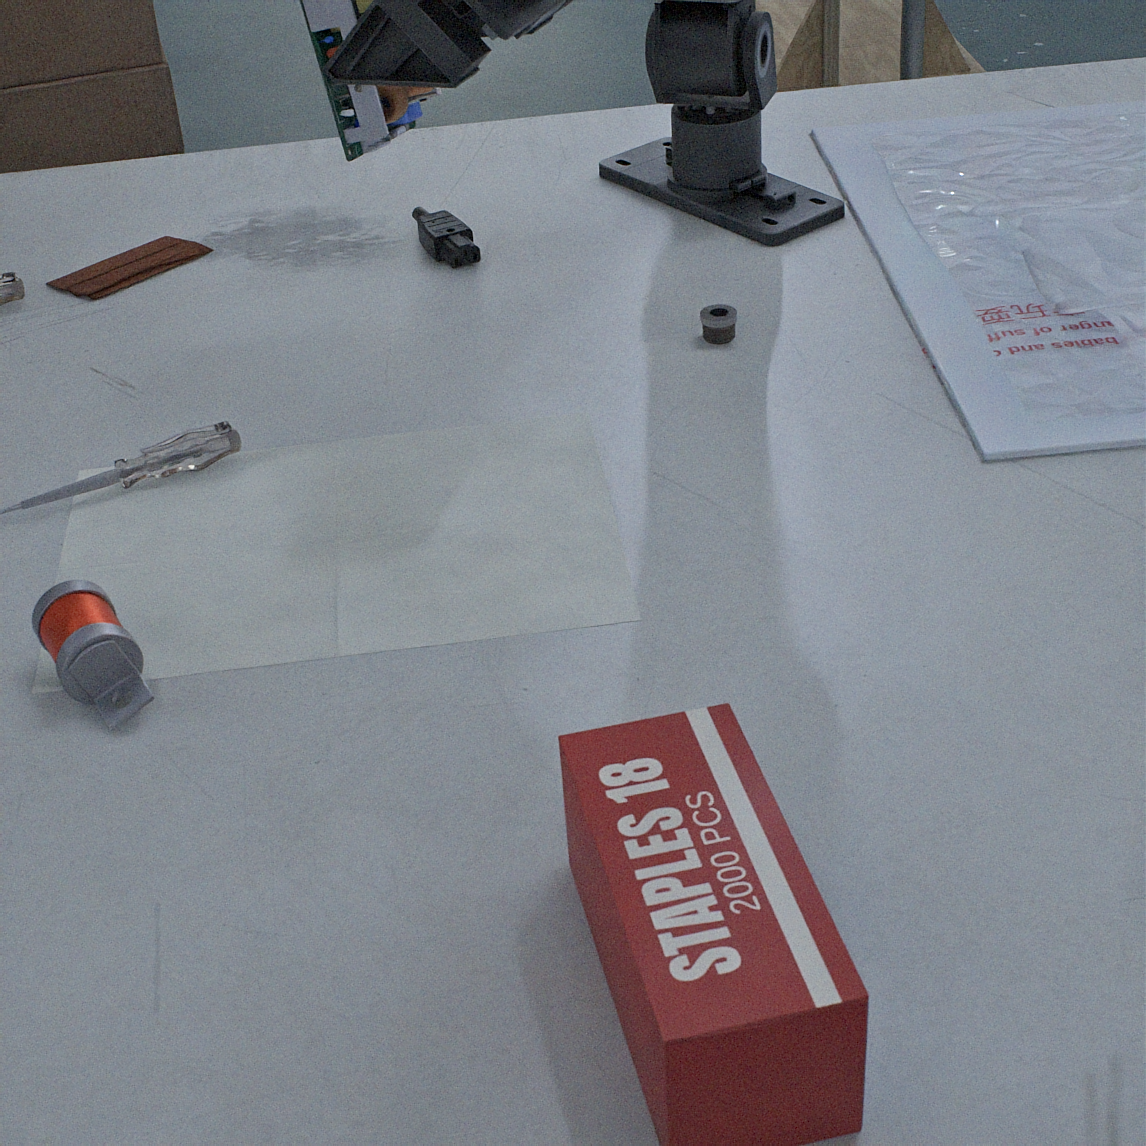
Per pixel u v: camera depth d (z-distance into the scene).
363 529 0.968
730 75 1.204
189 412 1.088
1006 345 1.081
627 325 1.147
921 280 1.160
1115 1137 0.618
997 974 0.683
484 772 0.799
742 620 0.880
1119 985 0.675
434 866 0.751
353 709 0.841
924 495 0.962
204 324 1.186
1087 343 1.077
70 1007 0.698
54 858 0.769
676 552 0.932
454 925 0.722
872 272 1.188
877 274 1.186
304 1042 0.677
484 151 1.408
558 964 0.702
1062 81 1.460
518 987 0.693
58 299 1.233
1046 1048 0.652
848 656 0.851
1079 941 0.694
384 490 0.999
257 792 0.797
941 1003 0.673
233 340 1.164
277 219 1.321
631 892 0.634
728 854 0.647
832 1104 0.615
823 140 1.367
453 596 0.911
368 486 1.004
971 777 0.776
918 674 0.837
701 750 0.695
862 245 1.224
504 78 3.668
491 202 1.323
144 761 0.819
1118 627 0.856
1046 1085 0.639
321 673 0.865
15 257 1.297
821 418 1.035
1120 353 1.064
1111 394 1.025
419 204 1.329
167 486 1.017
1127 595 0.877
